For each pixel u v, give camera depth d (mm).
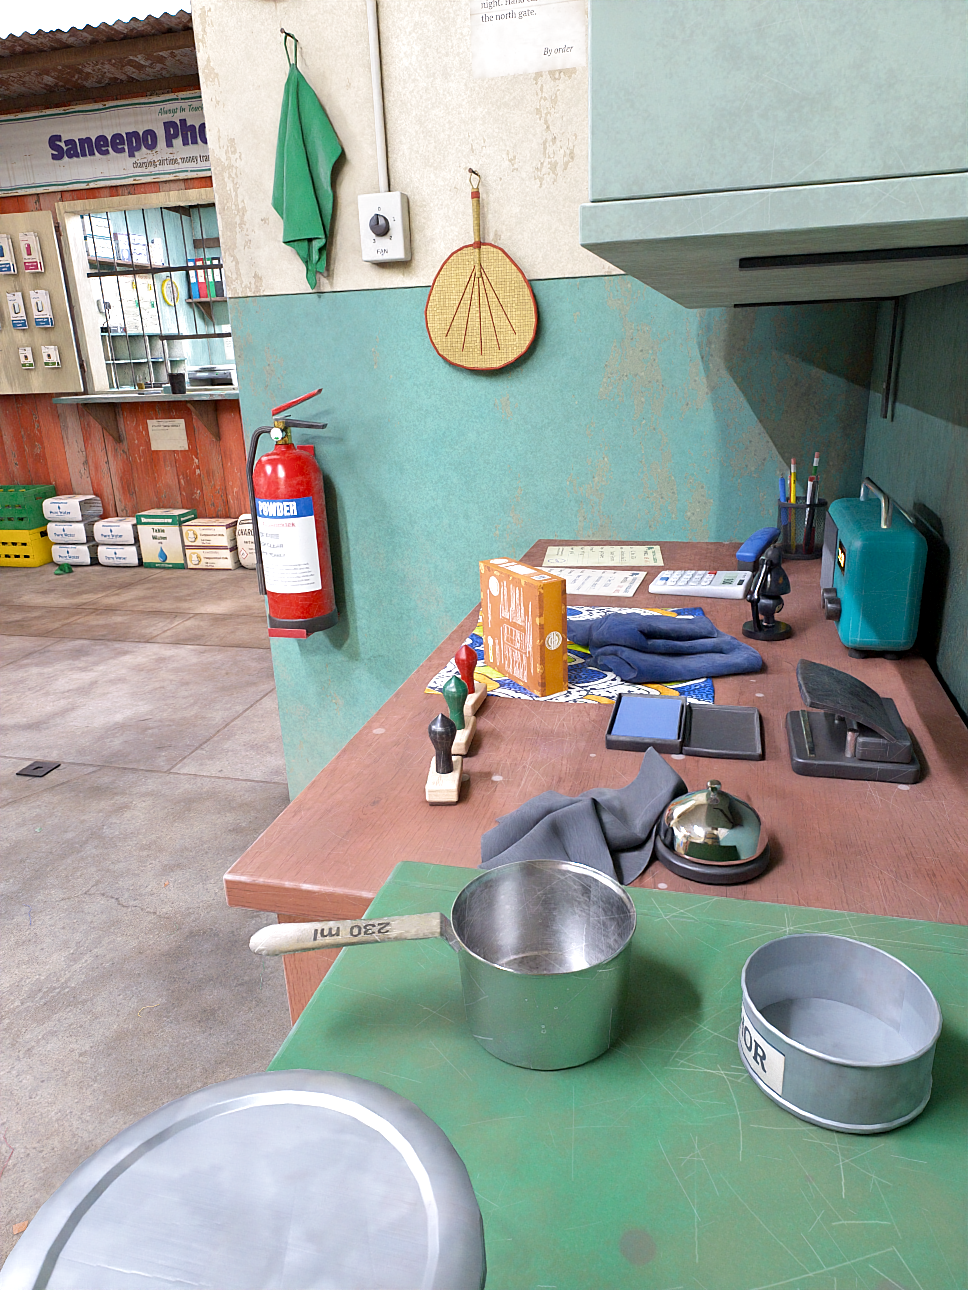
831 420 1647
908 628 1011
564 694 977
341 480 1938
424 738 883
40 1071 1479
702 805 640
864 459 1637
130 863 2078
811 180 410
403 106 1663
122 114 4438
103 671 3369
